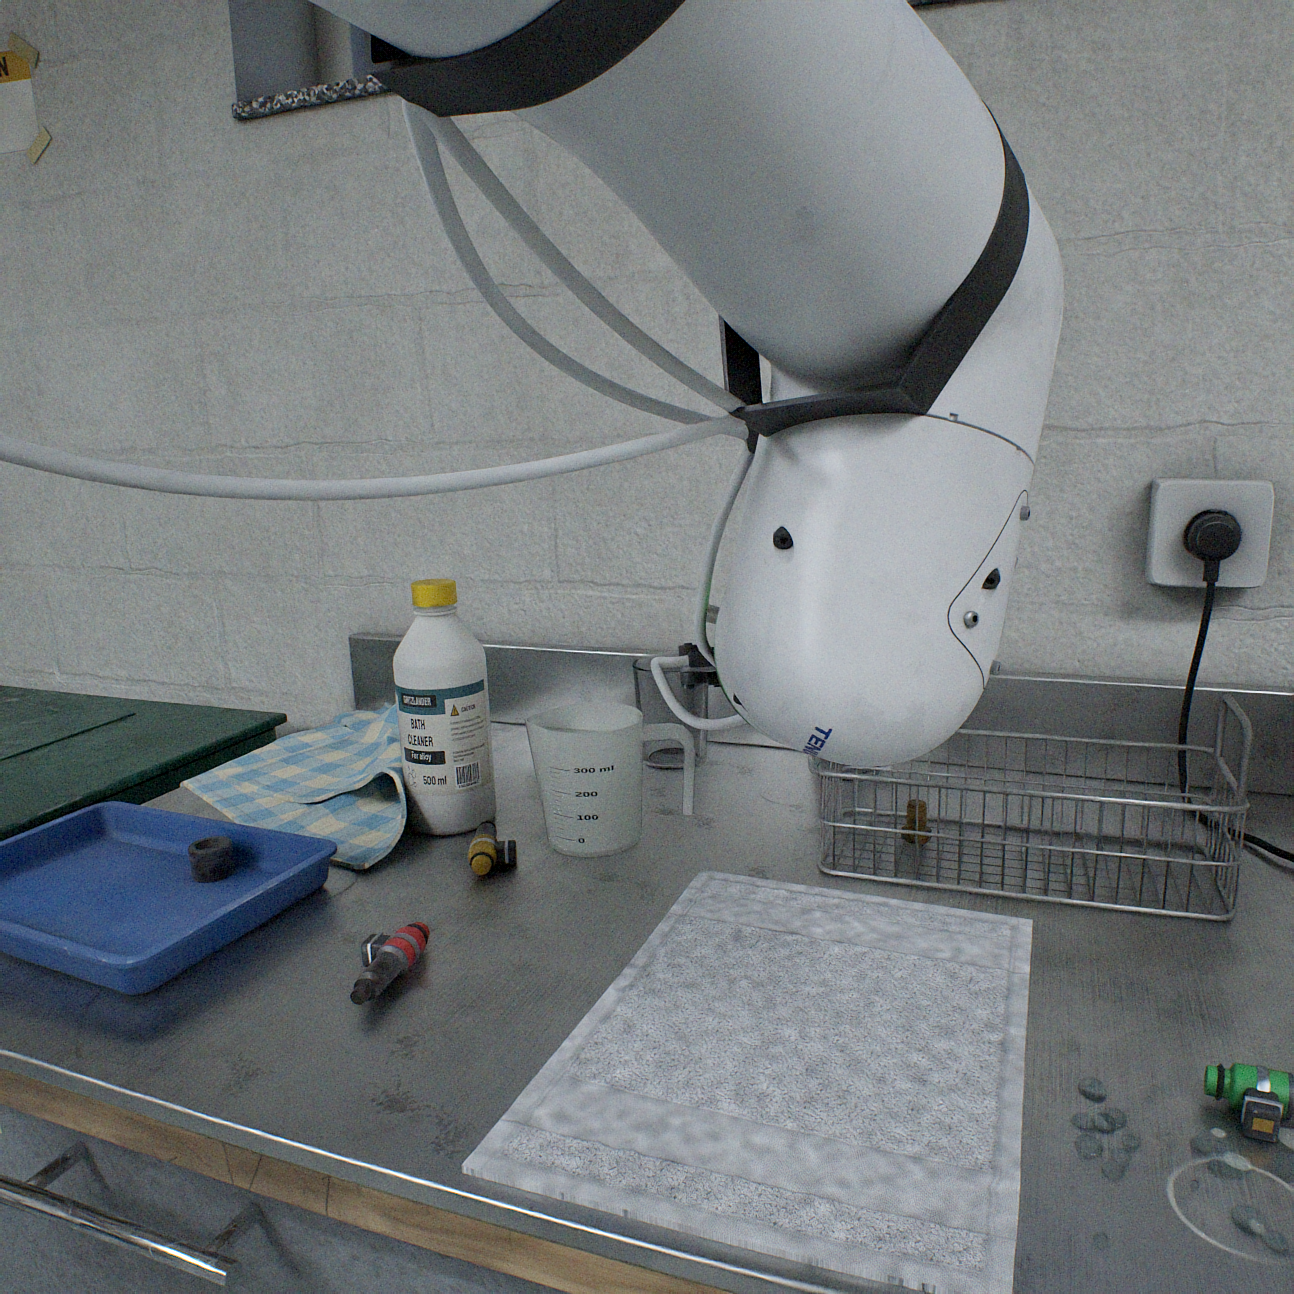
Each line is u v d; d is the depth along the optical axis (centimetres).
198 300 111.9
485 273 29.5
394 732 94.9
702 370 93.4
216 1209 52.3
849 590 33.0
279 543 115.7
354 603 114.0
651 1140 44.6
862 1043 50.9
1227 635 82.9
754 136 23.8
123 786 94.7
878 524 33.0
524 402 100.6
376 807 84.4
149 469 25.0
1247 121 74.0
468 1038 53.1
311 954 62.0
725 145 23.8
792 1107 46.4
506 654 105.8
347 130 100.6
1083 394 82.6
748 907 65.1
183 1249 47.7
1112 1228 39.1
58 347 121.0
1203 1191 40.7
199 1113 47.6
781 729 34.9
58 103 112.7
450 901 68.2
